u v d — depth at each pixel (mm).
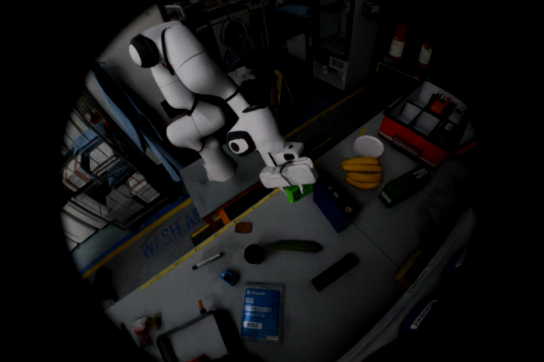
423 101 1038
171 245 1739
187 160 2307
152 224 1888
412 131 768
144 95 1288
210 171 966
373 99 2454
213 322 604
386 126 864
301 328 576
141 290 700
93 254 1780
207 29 2565
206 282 694
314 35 2241
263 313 596
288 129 2348
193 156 2328
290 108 2563
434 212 706
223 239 778
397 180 678
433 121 863
